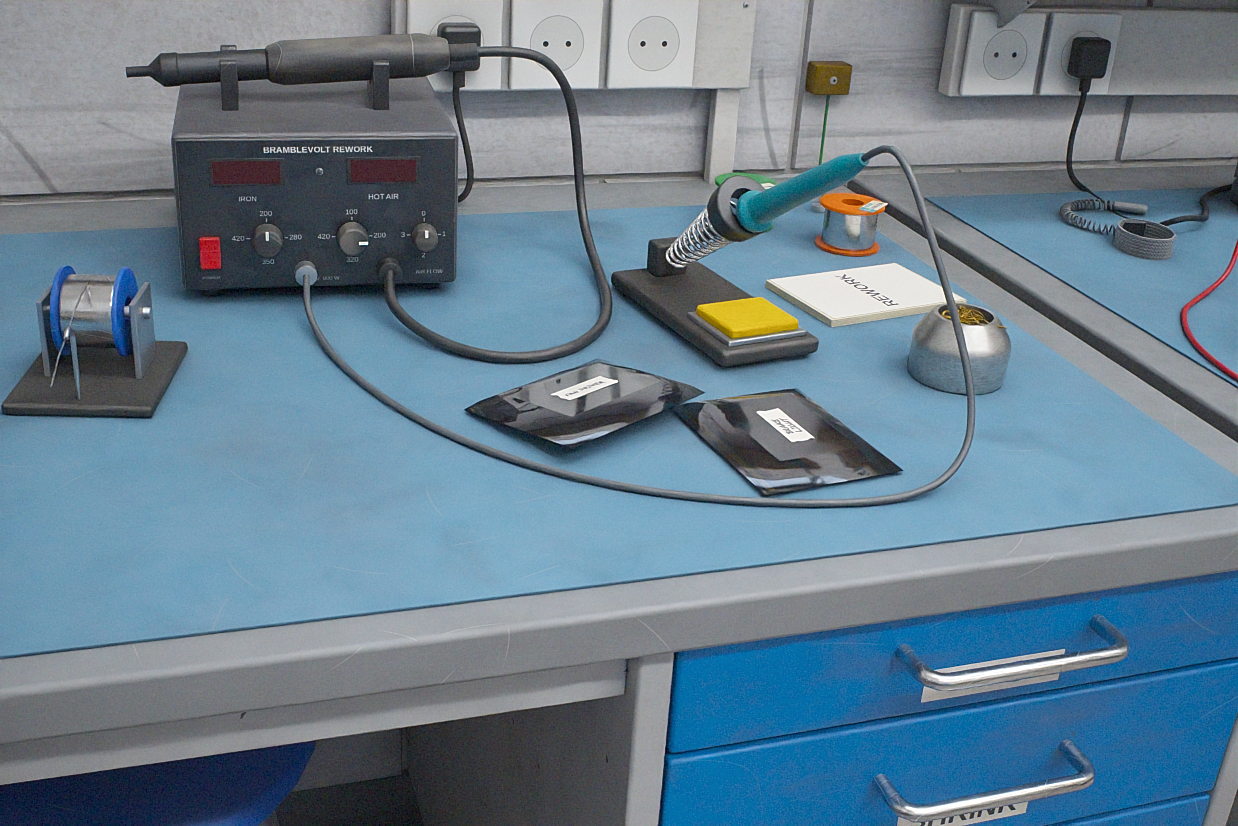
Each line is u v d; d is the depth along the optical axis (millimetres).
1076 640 810
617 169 1362
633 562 718
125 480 763
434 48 1049
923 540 756
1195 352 1034
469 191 1247
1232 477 848
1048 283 1161
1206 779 908
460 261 1116
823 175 867
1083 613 802
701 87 1315
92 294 842
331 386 889
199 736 670
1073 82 1429
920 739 805
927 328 941
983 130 1472
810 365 966
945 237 1263
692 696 736
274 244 978
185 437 813
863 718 783
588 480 789
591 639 680
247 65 1022
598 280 1074
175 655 626
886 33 1389
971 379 811
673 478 804
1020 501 803
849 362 975
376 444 820
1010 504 799
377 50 1037
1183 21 1449
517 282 1080
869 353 993
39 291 1006
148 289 873
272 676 632
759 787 781
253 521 732
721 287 1051
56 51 1159
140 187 1228
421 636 652
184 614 652
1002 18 1364
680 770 756
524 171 1333
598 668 728
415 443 824
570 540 734
